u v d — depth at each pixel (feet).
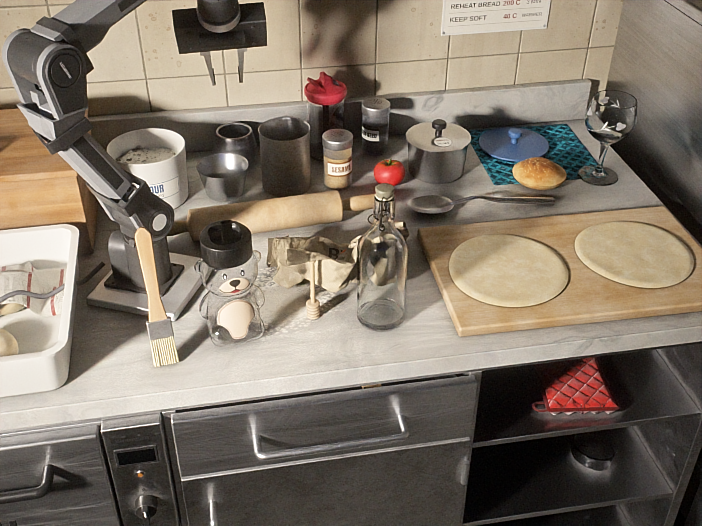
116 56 5.145
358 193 5.102
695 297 4.187
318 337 4.021
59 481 3.962
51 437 3.827
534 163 5.120
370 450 4.259
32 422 3.678
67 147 3.521
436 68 5.576
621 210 4.841
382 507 4.545
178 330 4.060
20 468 3.867
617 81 5.615
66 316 3.762
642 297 4.185
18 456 3.821
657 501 5.306
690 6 4.716
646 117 5.293
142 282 4.209
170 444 4.066
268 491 4.298
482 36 5.503
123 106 5.337
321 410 4.025
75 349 3.949
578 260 4.440
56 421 3.701
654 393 4.804
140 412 3.908
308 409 4.005
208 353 3.927
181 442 3.978
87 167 3.641
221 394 3.787
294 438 4.104
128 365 3.860
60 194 4.336
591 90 5.891
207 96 5.400
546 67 5.722
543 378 4.792
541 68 5.720
